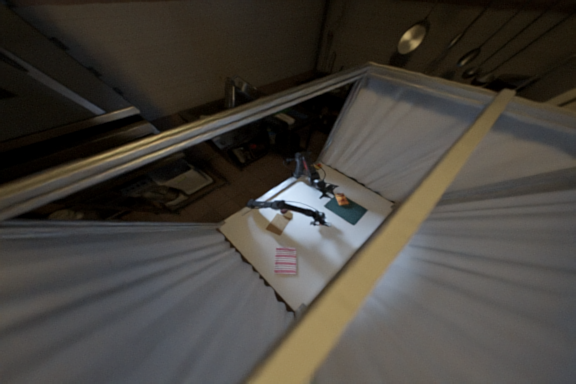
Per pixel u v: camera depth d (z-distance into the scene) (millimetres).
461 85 423
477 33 1111
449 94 439
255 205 849
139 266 365
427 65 1405
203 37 1118
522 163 480
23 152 640
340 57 1815
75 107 580
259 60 1530
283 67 1786
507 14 988
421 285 449
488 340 278
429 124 566
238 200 1838
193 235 677
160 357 250
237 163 1962
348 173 1188
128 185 1304
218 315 413
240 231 952
